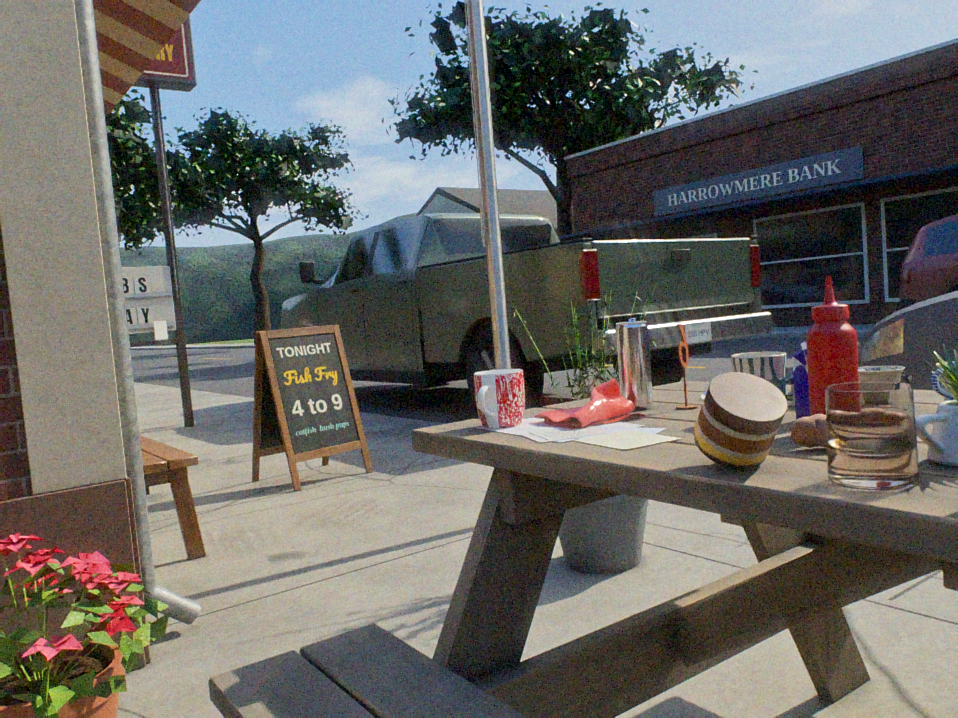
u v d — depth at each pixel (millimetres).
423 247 7161
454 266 6523
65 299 2111
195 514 3244
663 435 1120
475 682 1168
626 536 2669
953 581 678
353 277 8169
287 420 4483
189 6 3009
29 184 2059
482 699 1040
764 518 786
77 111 2126
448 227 7301
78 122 2127
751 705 1769
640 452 1012
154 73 7493
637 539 2709
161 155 7608
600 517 2636
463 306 6477
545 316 5652
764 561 1584
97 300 2158
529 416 1417
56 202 2097
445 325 6725
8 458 2040
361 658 1195
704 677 1915
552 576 2706
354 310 8080
